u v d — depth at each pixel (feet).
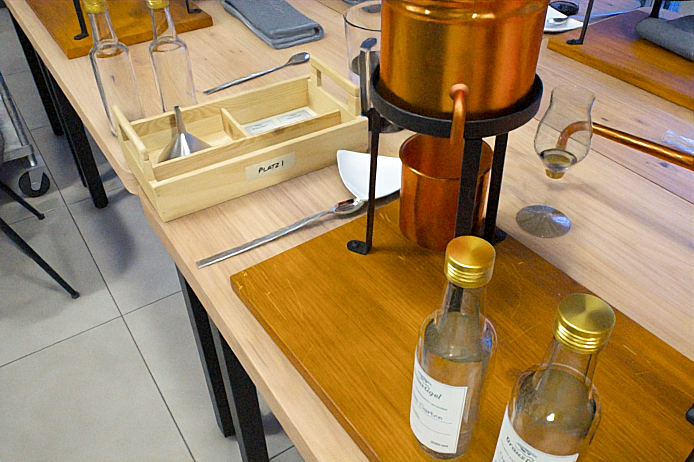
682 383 1.744
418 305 1.995
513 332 1.900
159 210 2.410
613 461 1.563
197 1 4.472
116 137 2.984
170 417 4.599
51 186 6.974
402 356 1.835
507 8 1.351
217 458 4.333
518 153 2.816
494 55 1.416
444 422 1.430
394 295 2.032
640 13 3.973
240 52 3.750
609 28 3.785
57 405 4.697
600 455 1.576
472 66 1.427
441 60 1.431
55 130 7.765
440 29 1.387
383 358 1.830
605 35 3.701
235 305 2.098
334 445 1.682
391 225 2.319
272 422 4.552
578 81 3.375
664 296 2.100
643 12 3.986
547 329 1.908
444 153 2.293
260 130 2.968
